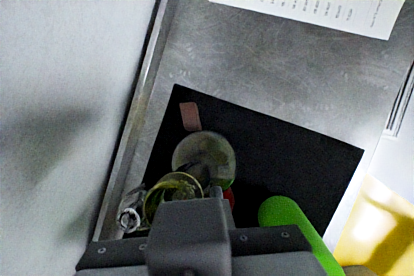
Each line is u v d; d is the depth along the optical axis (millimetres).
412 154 1163
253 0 412
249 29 419
